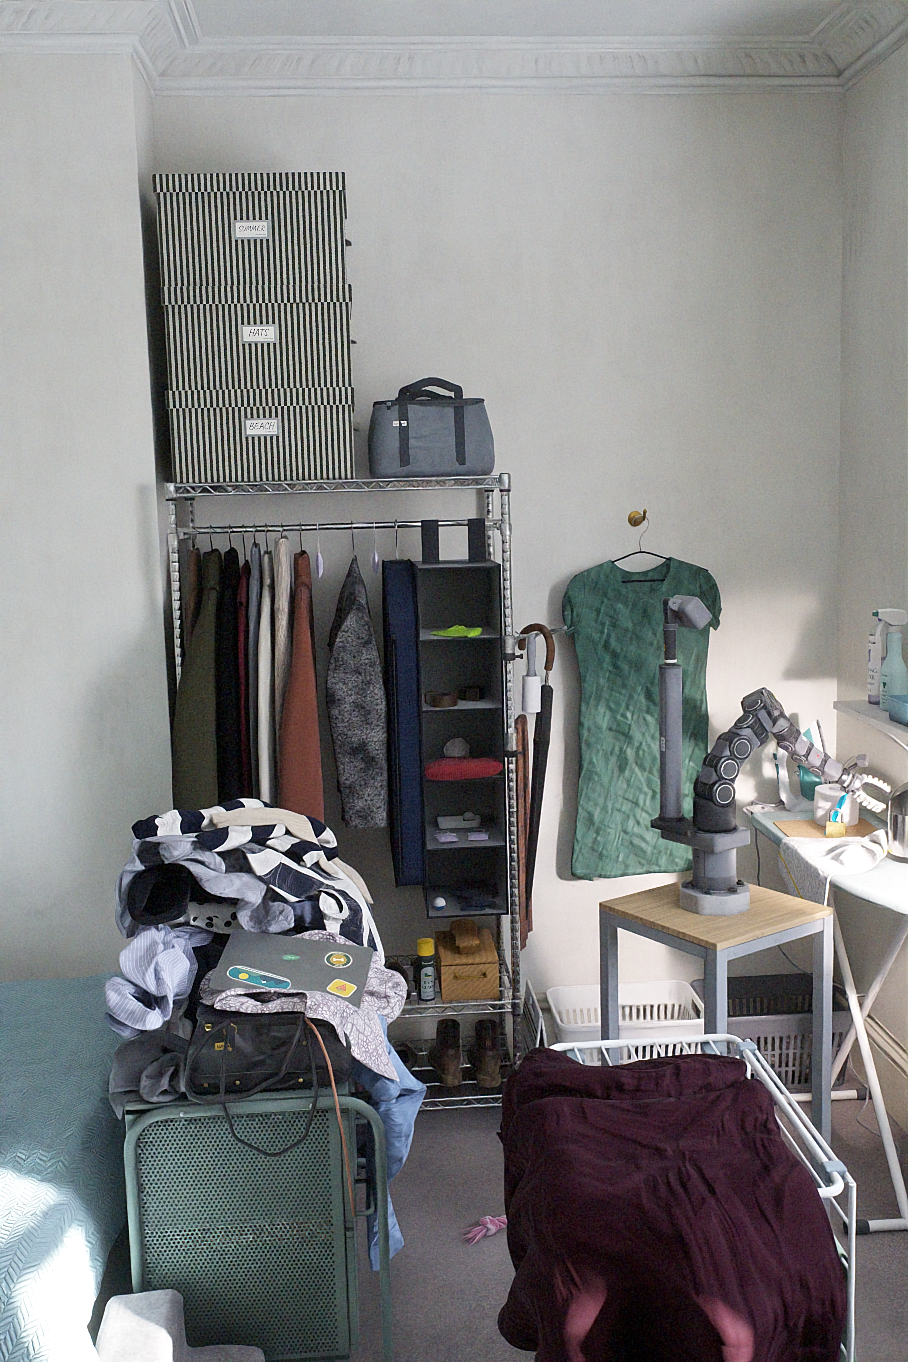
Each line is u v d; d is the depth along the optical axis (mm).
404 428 3592
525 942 3871
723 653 4160
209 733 3435
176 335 3491
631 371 4020
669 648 3065
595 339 3998
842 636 4137
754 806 4080
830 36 3730
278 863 2869
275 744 3622
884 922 3890
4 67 3414
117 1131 2875
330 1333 2575
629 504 4074
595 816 4094
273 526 3705
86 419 3548
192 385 3512
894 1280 3048
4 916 3711
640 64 3850
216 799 3483
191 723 3404
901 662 3483
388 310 3940
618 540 4086
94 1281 2480
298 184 3462
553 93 3888
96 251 3492
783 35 3762
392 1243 2937
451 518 4037
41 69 3422
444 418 3607
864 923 4046
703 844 3027
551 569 4082
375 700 3534
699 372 4036
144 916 2785
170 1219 2518
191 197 3455
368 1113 2497
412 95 3863
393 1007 2711
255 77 3805
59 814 3685
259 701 3460
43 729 3650
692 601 3033
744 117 3944
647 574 4046
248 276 3491
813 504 4118
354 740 3539
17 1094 2872
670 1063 2349
